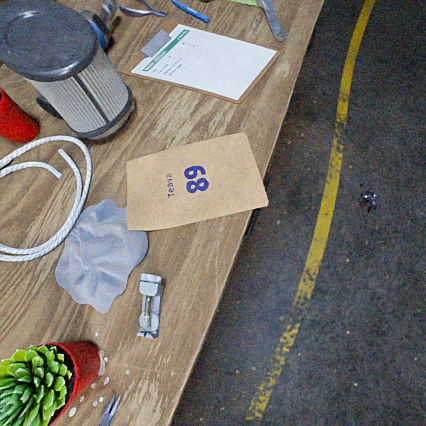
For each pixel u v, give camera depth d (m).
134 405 0.282
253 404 1.012
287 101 0.423
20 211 0.381
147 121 0.421
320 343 1.092
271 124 0.406
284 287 1.191
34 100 0.464
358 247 1.228
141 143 0.406
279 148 1.421
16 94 0.469
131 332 0.315
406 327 1.080
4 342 0.314
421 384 1.009
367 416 0.977
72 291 0.310
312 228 1.272
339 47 1.732
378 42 1.724
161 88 0.449
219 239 0.350
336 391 1.009
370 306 1.127
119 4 0.554
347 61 1.678
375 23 1.785
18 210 0.382
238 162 0.383
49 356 0.233
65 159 0.401
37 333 0.315
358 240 1.239
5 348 0.312
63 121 0.442
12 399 0.210
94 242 0.315
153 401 0.283
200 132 0.406
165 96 0.440
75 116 0.332
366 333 1.086
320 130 1.459
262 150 0.390
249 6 0.534
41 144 0.426
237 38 0.491
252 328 1.139
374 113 1.506
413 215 1.265
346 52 1.711
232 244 0.348
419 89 1.557
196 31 0.505
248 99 0.426
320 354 1.073
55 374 0.233
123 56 0.496
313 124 1.474
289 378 1.046
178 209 0.363
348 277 1.184
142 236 0.343
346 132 1.454
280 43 0.486
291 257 1.233
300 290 1.182
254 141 0.396
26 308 0.327
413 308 1.107
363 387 1.009
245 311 1.166
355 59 1.682
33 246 0.359
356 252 1.221
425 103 1.516
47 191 0.391
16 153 0.411
